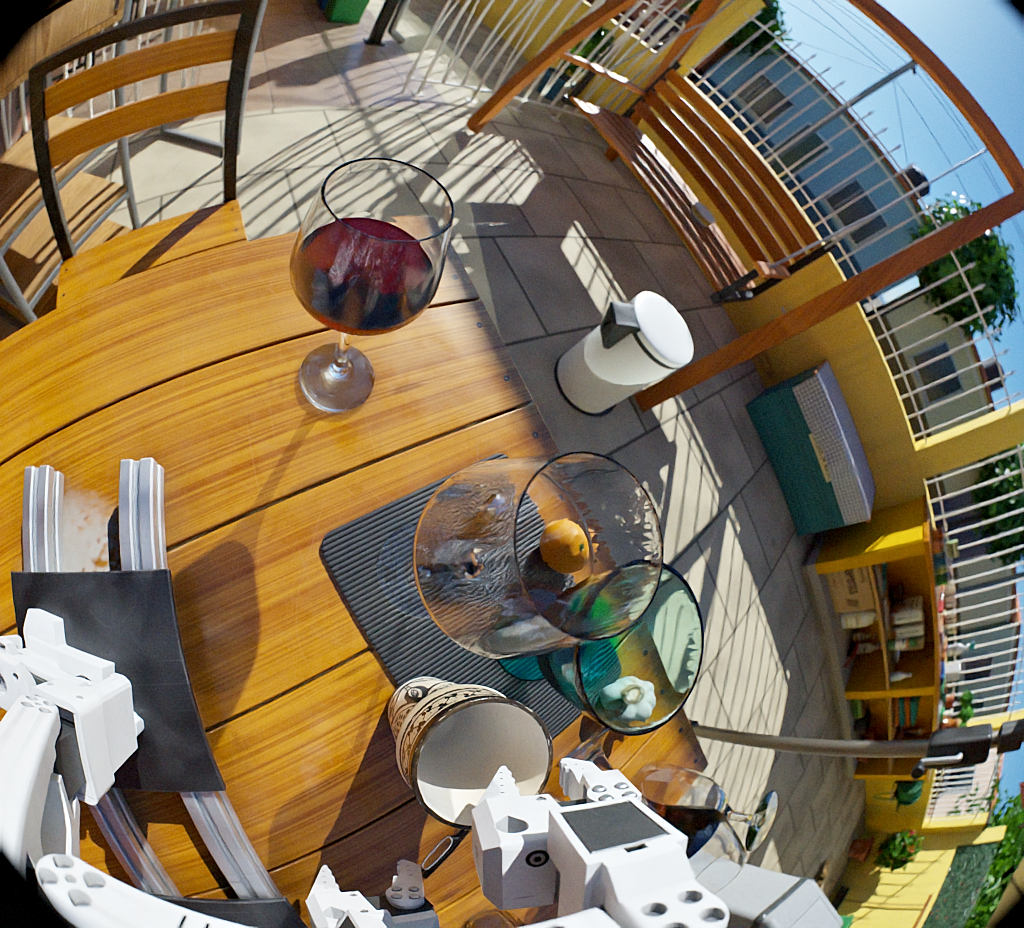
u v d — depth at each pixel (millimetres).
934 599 1376
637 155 1475
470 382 393
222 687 204
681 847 68
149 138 763
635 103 1600
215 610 221
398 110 1490
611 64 2132
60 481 161
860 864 1817
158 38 714
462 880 227
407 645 287
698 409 1885
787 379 2278
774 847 1376
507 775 167
